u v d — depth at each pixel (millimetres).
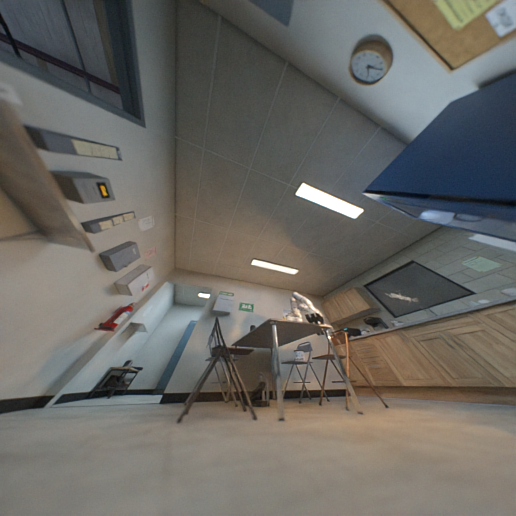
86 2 2091
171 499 257
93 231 1069
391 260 2971
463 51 719
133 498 260
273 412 1021
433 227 2459
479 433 577
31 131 643
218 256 2993
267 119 1442
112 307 1741
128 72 943
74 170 859
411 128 1355
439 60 783
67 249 1002
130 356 2969
